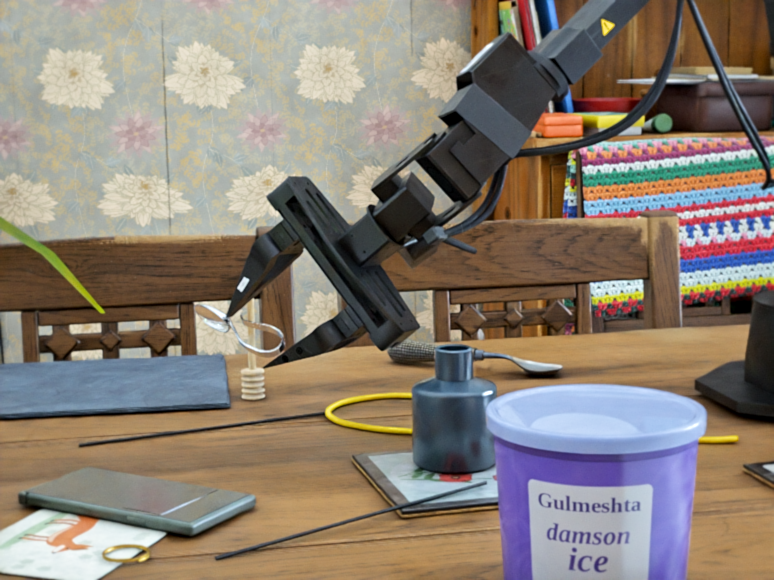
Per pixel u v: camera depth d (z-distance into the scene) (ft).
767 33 10.516
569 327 8.883
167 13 9.751
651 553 2.479
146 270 4.928
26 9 9.561
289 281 5.019
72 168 9.780
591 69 10.285
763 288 8.779
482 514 3.104
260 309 5.039
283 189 3.583
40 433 3.852
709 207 8.688
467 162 3.430
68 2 9.609
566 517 2.461
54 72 9.660
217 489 3.204
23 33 9.581
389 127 10.183
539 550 2.505
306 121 10.057
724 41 10.457
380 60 10.097
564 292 5.247
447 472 3.339
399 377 4.437
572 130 8.878
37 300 4.859
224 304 10.137
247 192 10.049
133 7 9.699
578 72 3.510
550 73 3.484
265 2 9.873
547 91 3.489
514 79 3.466
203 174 9.967
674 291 5.305
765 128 9.194
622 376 4.398
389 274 5.099
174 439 3.760
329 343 3.532
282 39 9.935
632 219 5.276
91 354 10.001
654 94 3.567
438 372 3.371
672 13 10.344
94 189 9.832
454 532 2.994
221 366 4.558
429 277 5.129
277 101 9.994
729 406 3.915
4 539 2.986
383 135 10.183
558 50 3.496
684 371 4.461
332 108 10.080
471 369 3.373
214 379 4.376
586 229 5.240
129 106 9.794
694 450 2.524
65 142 9.745
